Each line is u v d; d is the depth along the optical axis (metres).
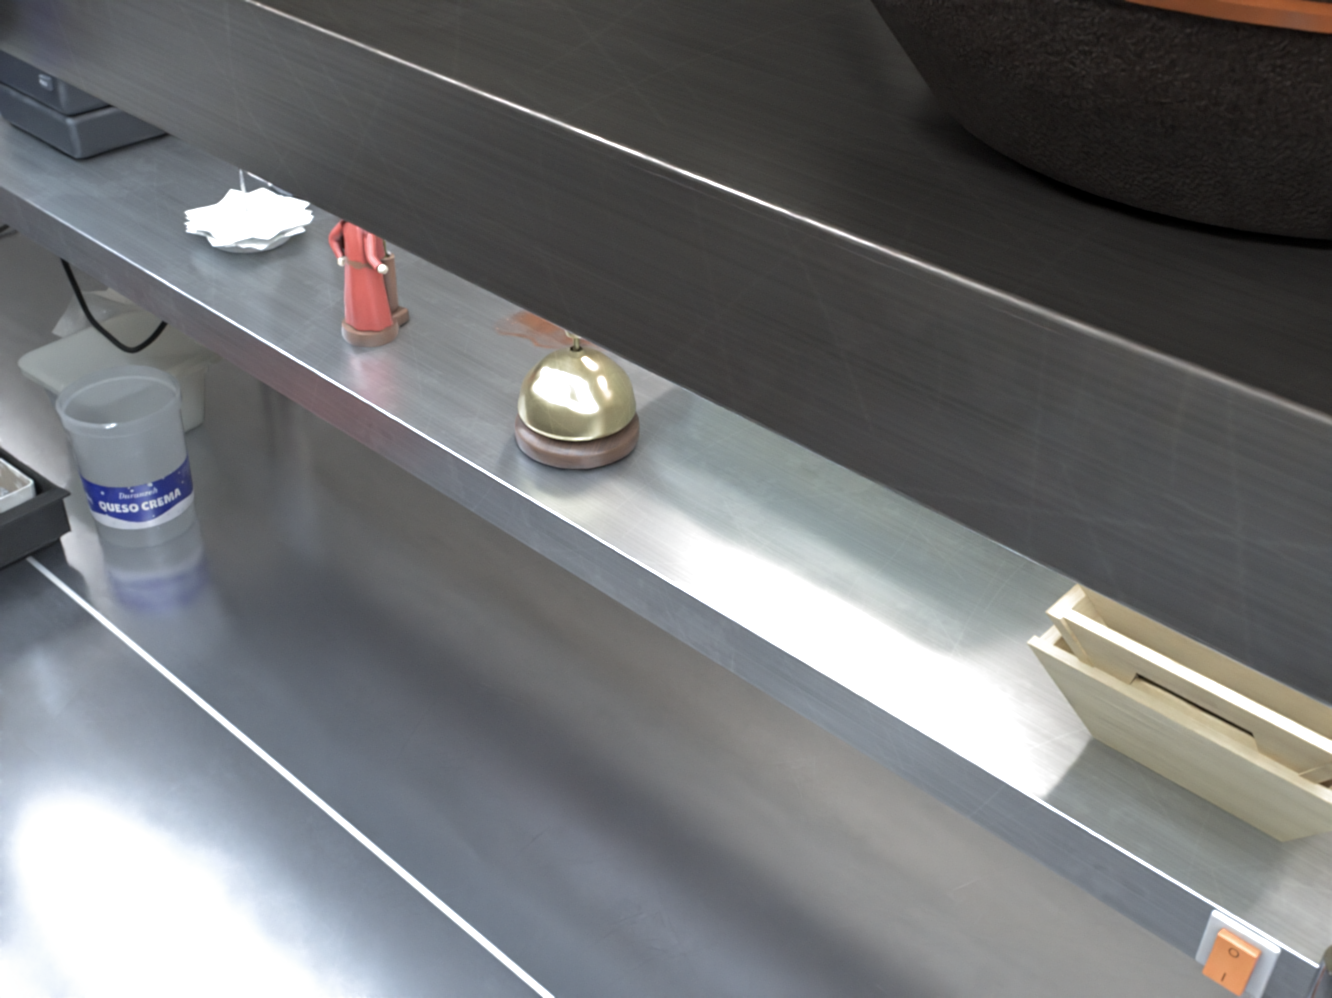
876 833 1.296
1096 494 0.230
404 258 1.262
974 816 0.813
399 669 1.452
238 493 1.684
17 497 1.548
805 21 0.330
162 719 1.388
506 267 0.309
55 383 1.671
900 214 0.249
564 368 0.995
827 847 1.282
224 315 1.173
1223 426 0.210
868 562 0.935
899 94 0.294
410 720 1.395
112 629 1.489
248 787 1.322
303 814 1.297
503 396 1.085
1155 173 0.232
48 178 1.373
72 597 1.528
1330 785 0.744
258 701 1.411
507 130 0.290
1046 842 0.783
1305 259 0.238
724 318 0.270
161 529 1.626
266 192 1.312
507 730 1.387
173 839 1.272
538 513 0.982
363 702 1.413
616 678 1.449
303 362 1.117
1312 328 0.219
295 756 1.354
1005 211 0.250
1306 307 0.225
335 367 1.113
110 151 1.428
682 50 0.312
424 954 1.182
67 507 1.654
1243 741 0.718
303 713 1.399
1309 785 0.695
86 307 1.661
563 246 0.293
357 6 0.330
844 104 0.289
